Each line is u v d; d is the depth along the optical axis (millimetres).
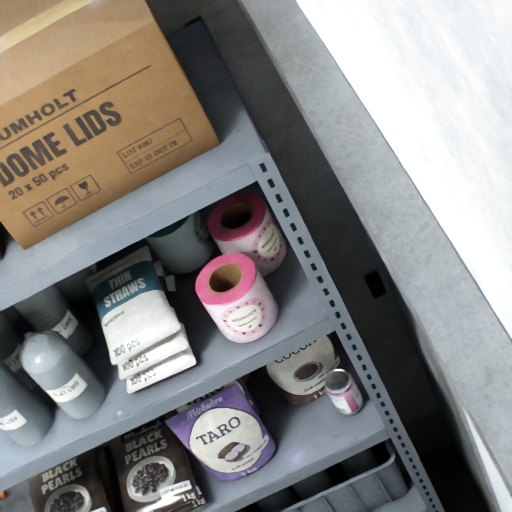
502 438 862
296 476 2278
